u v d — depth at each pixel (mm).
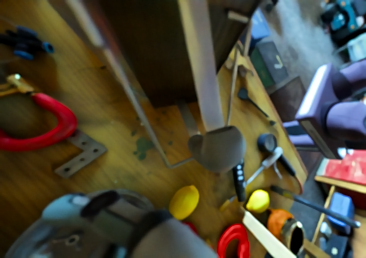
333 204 1695
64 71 202
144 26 72
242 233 307
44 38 196
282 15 2347
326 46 3418
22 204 164
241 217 311
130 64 96
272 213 337
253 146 392
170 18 73
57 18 206
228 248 301
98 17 92
